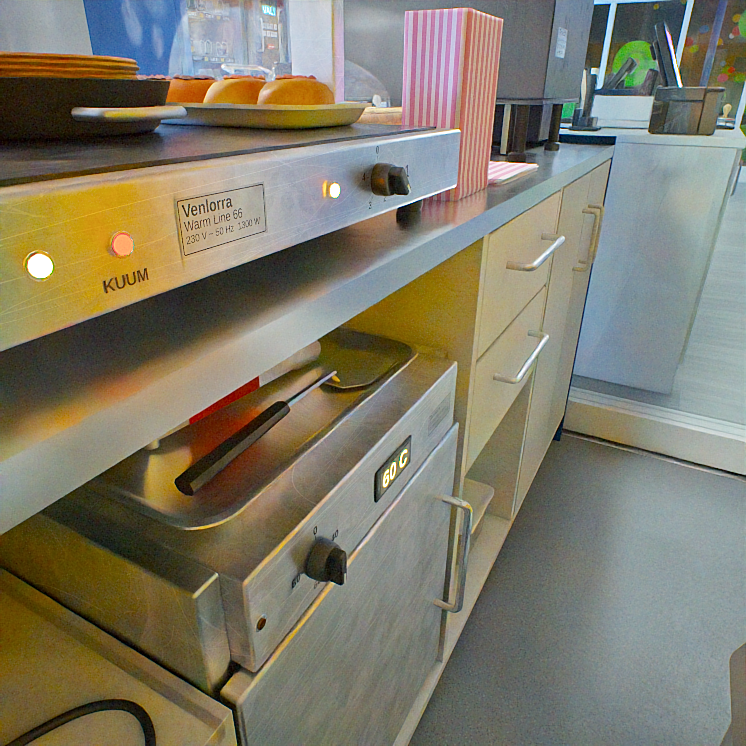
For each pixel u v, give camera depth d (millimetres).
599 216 1234
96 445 241
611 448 1815
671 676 1109
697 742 996
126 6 3332
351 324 809
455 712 1041
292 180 381
